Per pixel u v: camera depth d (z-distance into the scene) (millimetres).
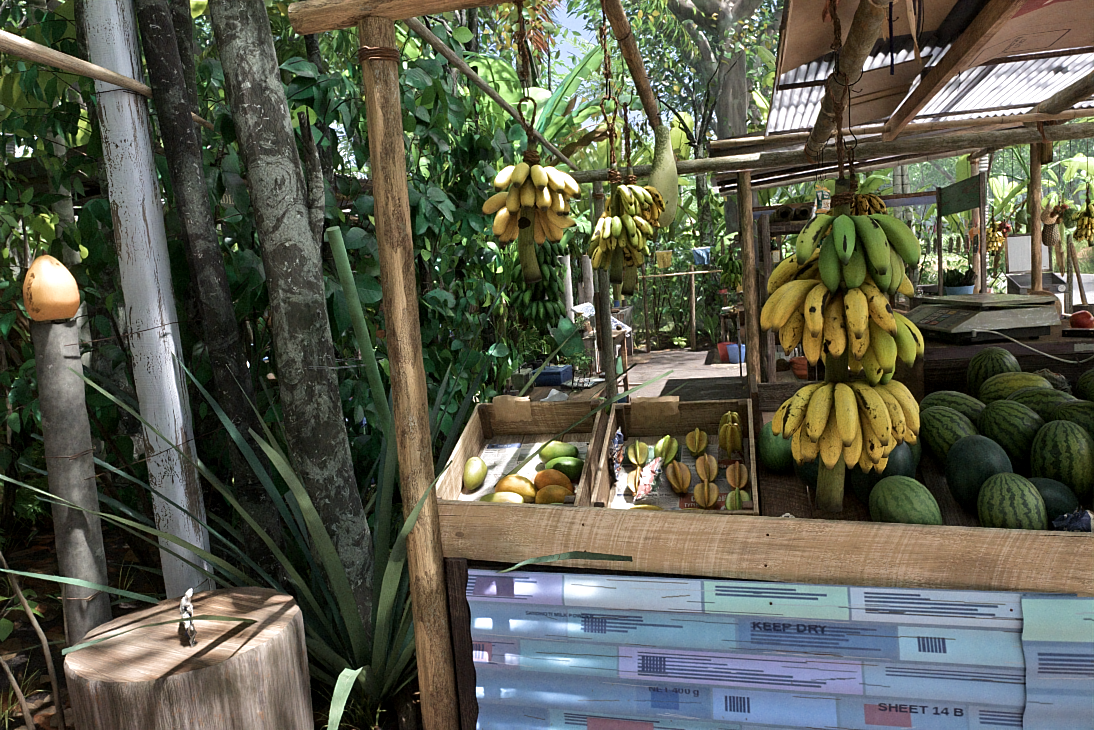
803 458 1811
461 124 4816
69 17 4313
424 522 1952
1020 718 1669
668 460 2165
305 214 2611
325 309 2673
